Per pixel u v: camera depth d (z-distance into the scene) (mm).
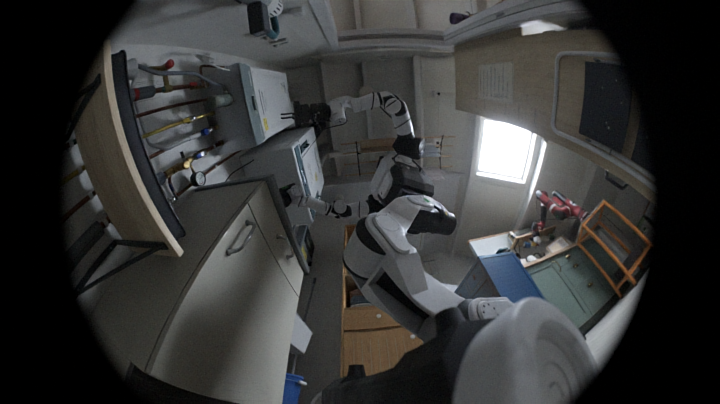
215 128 787
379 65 2299
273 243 693
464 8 1342
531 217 2197
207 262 340
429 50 1475
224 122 801
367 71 2427
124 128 166
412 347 917
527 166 1995
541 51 501
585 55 262
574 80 389
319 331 1353
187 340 213
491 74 968
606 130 289
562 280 1019
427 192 928
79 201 156
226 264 405
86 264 153
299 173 1178
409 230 790
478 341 103
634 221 792
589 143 411
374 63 2313
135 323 164
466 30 956
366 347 958
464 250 3144
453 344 125
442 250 3334
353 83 2469
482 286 1110
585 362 51
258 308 499
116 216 233
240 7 409
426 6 1537
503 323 94
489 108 1116
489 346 85
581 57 296
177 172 601
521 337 75
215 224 459
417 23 1702
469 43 1070
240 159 1095
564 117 520
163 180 468
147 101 394
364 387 187
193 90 646
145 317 185
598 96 281
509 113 923
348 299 1501
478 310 329
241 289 442
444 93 2103
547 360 71
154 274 286
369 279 474
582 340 71
